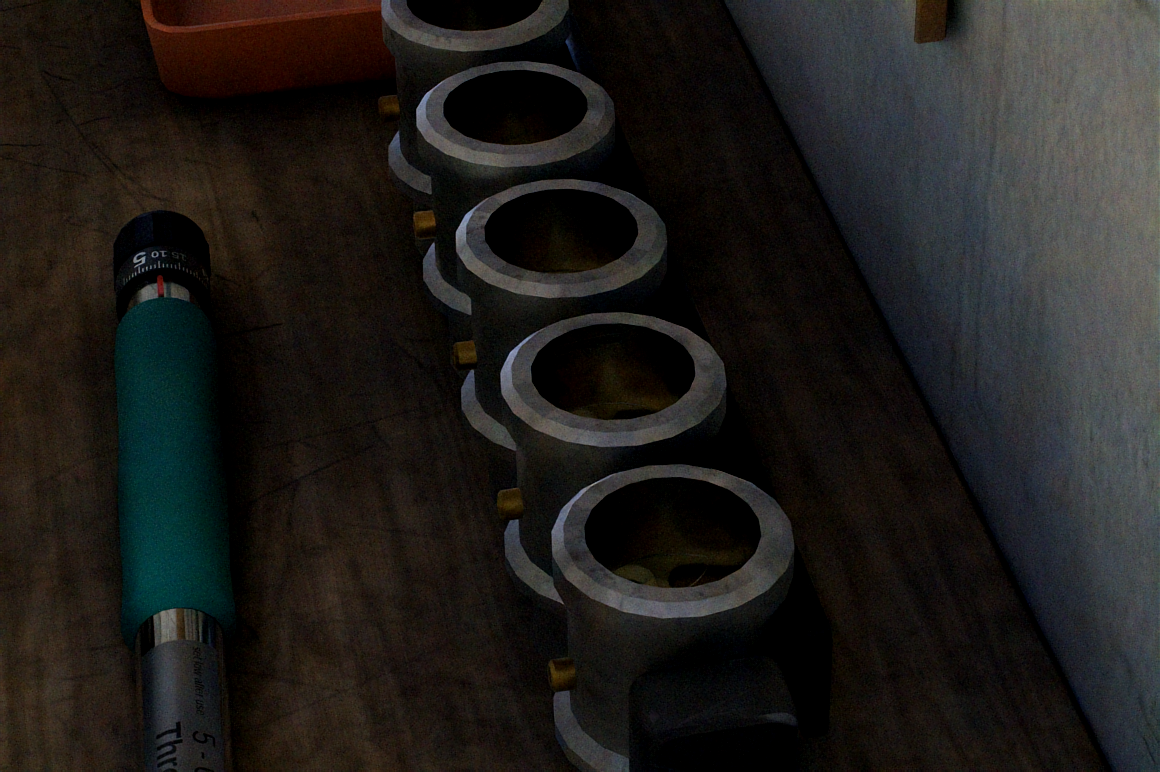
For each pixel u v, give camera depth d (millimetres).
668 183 891
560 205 750
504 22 847
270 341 830
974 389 762
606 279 716
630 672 636
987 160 726
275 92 935
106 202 888
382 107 823
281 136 916
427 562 753
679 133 913
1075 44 653
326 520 768
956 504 768
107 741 704
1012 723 703
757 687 619
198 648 696
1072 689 715
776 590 631
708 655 632
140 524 730
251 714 710
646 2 977
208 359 788
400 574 750
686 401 677
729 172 895
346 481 780
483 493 775
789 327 831
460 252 729
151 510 731
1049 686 713
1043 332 701
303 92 936
